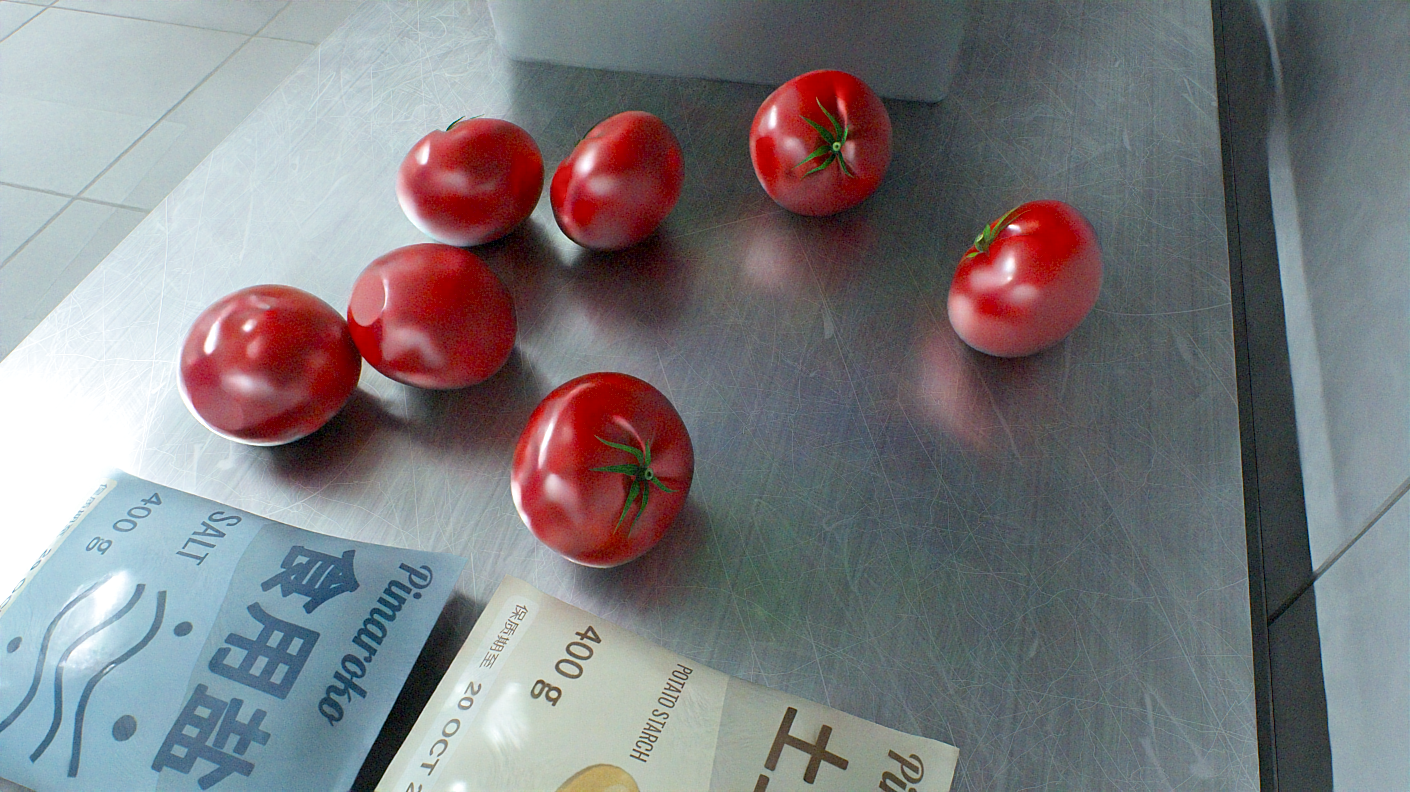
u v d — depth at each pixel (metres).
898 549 0.404
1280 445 0.490
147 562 0.370
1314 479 0.442
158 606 0.356
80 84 1.020
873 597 0.391
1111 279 0.503
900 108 0.606
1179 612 0.382
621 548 0.373
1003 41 0.652
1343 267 0.459
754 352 0.478
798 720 0.330
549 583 0.399
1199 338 0.474
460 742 0.332
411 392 0.468
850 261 0.518
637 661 0.342
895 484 0.425
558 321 0.496
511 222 0.507
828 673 0.371
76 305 0.516
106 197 0.893
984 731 0.354
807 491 0.424
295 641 0.351
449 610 0.393
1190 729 0.352
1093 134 0.582
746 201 0.552
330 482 0.436
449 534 0.416
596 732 0.322
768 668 0.373
